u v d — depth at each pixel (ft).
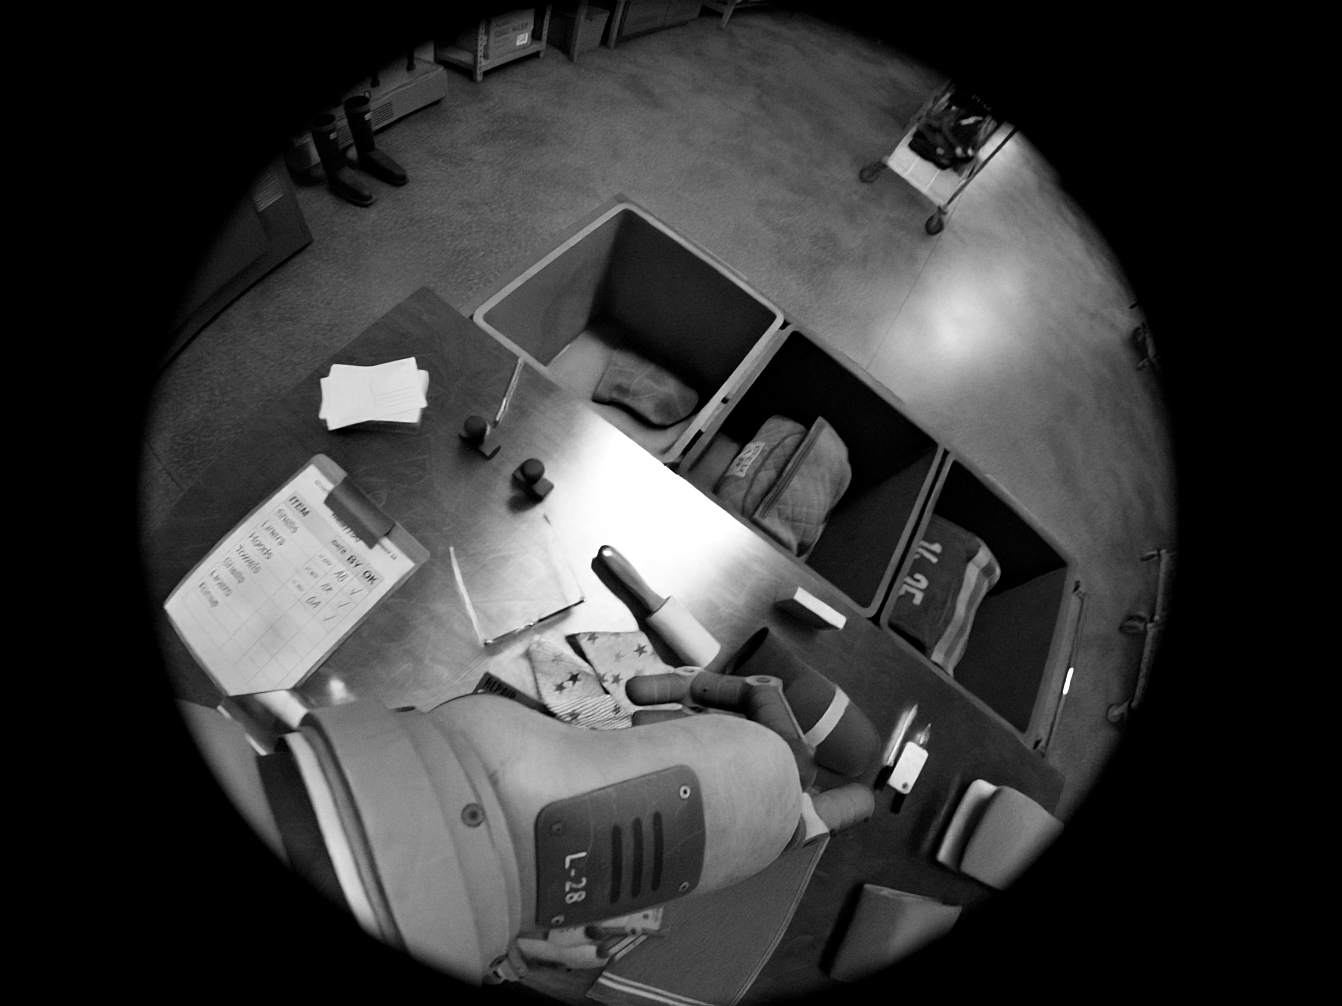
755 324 3.621
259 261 4.845
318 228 5.535
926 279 8.448
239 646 1.669
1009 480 7.314
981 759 2.375
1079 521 7.562
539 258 3.091
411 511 2.038
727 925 1.791
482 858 0.224
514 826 0.276
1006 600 3.882
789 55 10.560
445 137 6.575
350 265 5.490
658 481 2.393
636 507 2.318
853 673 2.339
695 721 0.399
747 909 1.832
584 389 4.181
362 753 0.223
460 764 0.254
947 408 7.413
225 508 1.819
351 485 1.940
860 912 1.883
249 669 1.655
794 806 0.393
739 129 8.510
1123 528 7.958
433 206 6.089
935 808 2.219
